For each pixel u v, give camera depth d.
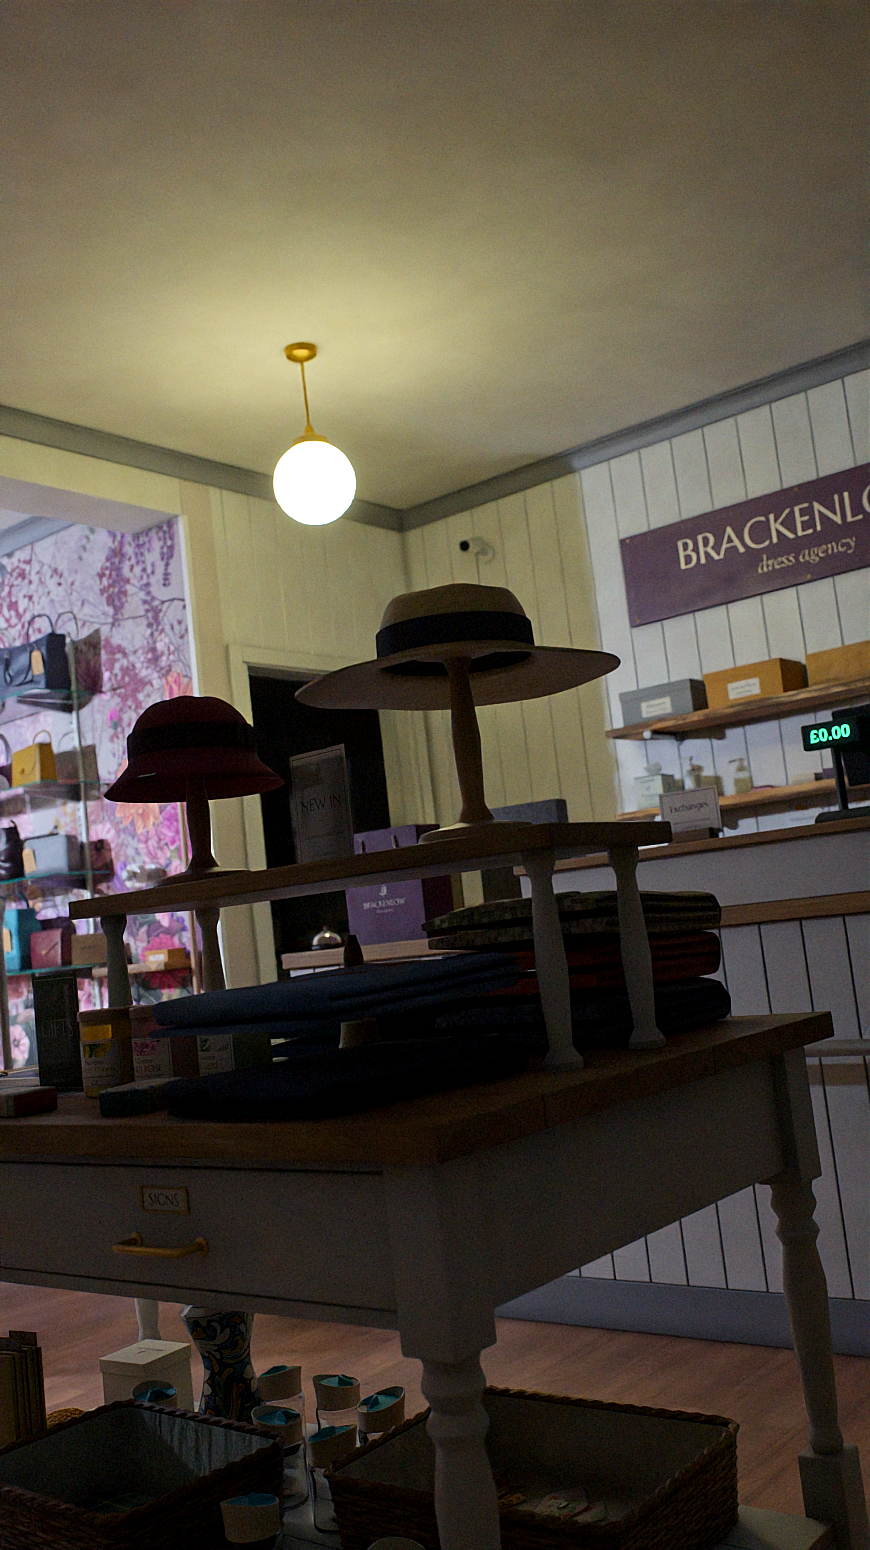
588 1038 1.577
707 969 1.755
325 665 5.567
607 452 5.451
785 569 4.958
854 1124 2.755
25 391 4.399
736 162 3.507
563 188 3.539
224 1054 1.510
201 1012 1.301
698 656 5.196
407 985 1.323
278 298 3.962
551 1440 1.820
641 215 3.721
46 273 3.675
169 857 5.115
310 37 2.841
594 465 5.506
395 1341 3.193
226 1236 1.304
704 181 3.582
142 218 3.457
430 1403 1.147
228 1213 1.303
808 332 4.625
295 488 4.157
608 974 1.584
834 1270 2.775
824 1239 2.790
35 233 3.471
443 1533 1.133
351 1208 1.204
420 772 5.939
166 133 3.114
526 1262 1.247
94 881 5.394
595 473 5.503
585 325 4.374
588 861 3.123
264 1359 3.167
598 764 5.466
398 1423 1.858
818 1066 2.805
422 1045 1.423
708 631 5.172
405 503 5.970
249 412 4.773
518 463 5.615
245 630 5.269
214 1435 1.823
